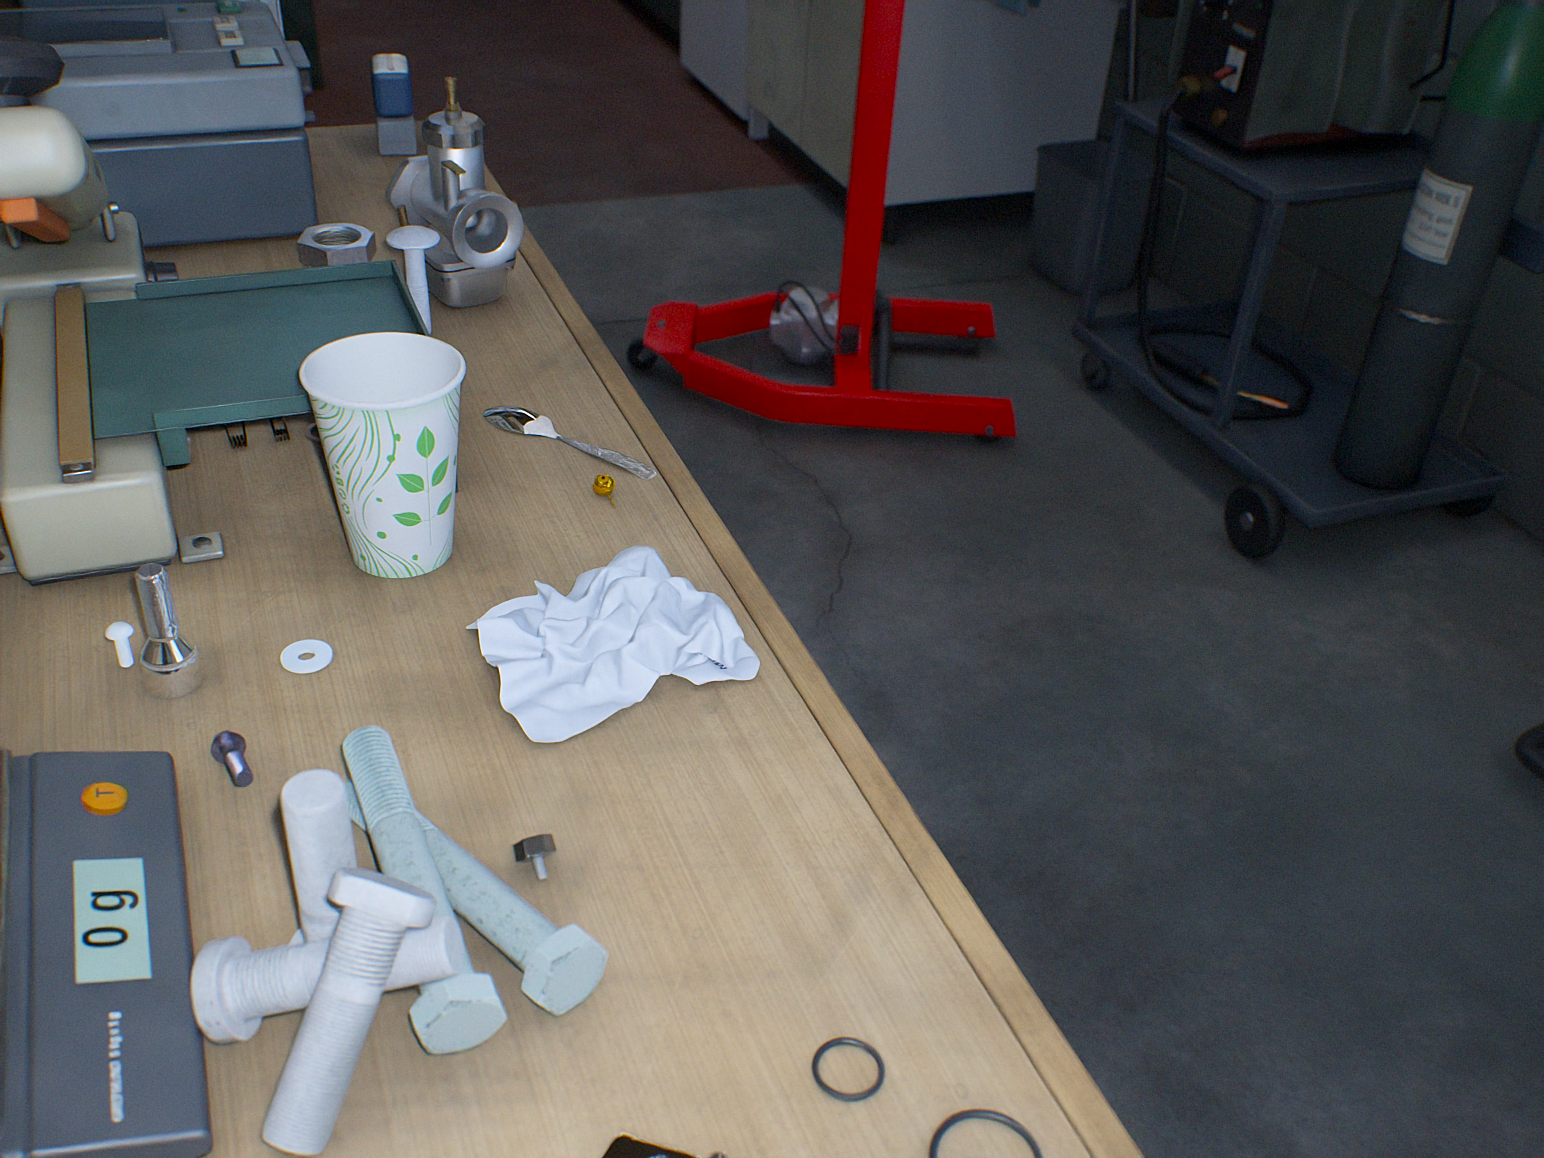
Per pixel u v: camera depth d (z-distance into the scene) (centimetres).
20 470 74.5
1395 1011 173.8
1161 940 180.7
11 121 66.7
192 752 66.9
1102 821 197.1
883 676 219.8
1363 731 215.5
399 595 77.5
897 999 57.7
